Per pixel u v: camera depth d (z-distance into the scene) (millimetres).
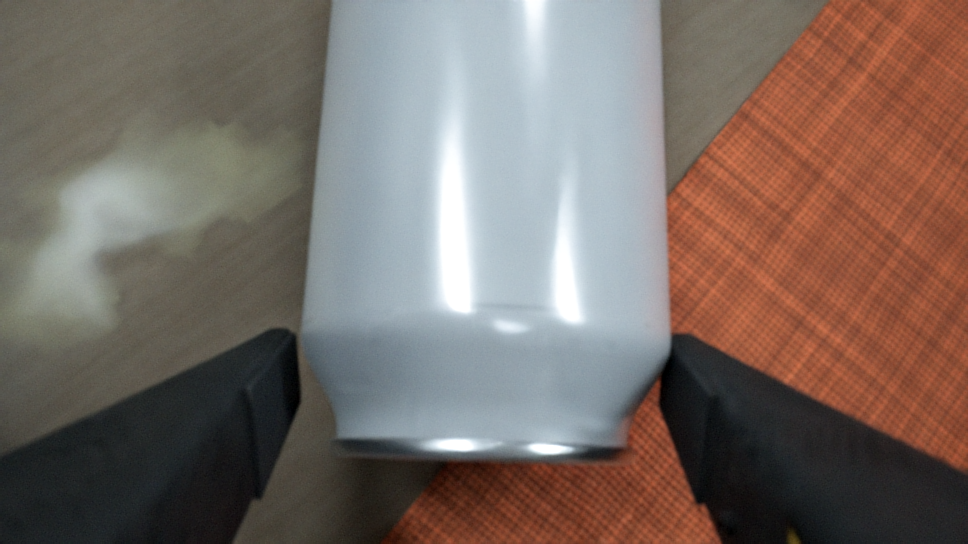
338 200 116
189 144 170
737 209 179
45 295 158
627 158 115
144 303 160
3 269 159
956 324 178
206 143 171
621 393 112
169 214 166
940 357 176
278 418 118
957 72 196
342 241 112
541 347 102
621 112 116
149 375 157
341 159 118
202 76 175
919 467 81
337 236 114
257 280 164
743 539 92
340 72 124
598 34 116
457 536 154
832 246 180
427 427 105
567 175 108
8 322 156
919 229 184
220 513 95
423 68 112
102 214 164
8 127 166
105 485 75
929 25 199
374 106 114
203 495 89
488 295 101
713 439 104
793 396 101
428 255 104
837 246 180
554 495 158
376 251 107
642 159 118
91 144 168
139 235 164
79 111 169
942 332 177
